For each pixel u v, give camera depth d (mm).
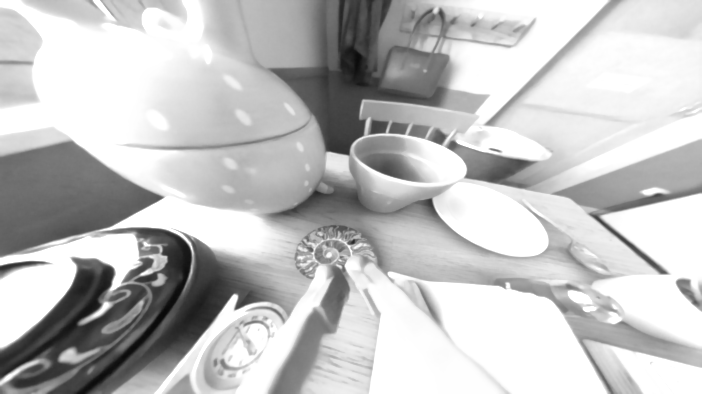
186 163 81
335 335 134
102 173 247
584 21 523
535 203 314
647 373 121
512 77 683
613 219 1213
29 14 62
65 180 219
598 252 236
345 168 334
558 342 59
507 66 664
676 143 765
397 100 879
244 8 355
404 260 192
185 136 73
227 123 79
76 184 228
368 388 114
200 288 111
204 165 84
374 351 129
